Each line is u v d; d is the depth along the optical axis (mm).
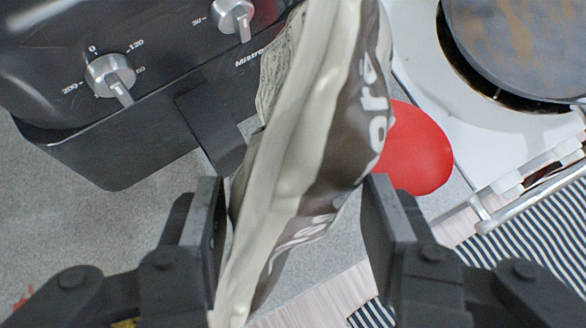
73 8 254
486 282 100
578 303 88
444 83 554
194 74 372
